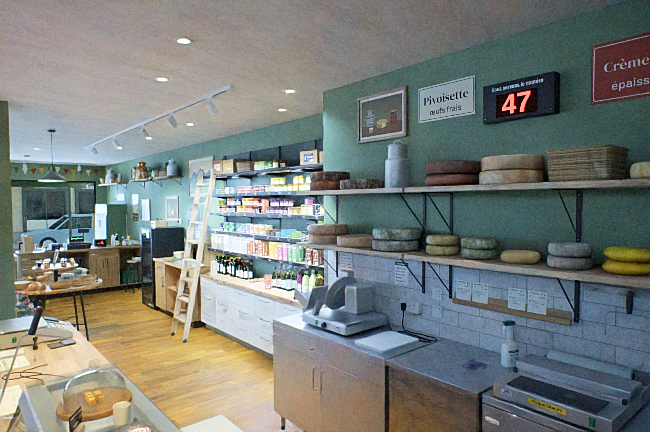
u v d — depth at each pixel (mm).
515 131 2595
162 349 5551
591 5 2207
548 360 2243
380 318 3248
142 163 8999
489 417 2119
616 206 2212
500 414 2077
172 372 4799
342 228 3510
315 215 4583
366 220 3551
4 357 2647
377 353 2730
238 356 5277
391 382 2594
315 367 3116
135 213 9905
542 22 2415
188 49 2795
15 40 2616
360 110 3551
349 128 3668
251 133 6008
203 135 6426
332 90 3815
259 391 4301
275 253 5291
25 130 5852
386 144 3363
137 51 2824
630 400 1871
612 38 2203
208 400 4116
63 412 1236
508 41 2610
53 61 3010
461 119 2865
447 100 2936
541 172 2319
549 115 2445
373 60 3046
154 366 4979
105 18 2314
